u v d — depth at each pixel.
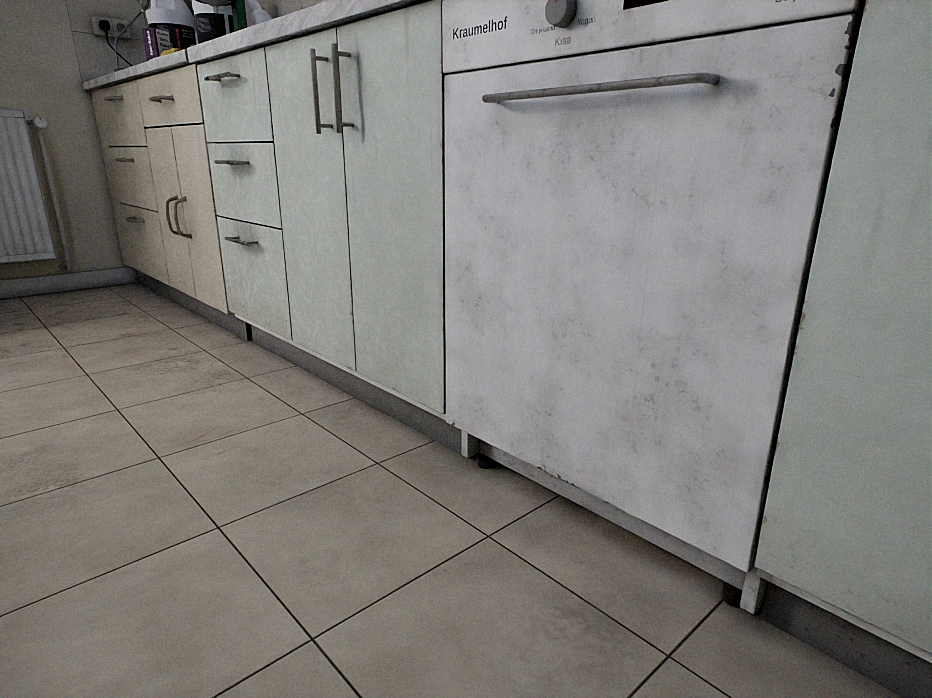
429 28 0.984
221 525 1.039
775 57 0.618
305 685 0.730
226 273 1.897
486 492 1.139
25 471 1.216
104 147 2.689
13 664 0.765
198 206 1.970
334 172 1.294
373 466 1.232
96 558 0.957
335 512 1.075
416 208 1.107
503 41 0.870
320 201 1.365
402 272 1.183
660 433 0.812
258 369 1.782
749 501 0.738
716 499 0.770
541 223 0.891
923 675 0.701
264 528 1.029
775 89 0.623
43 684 0.736
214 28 1.961
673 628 0.818
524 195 0.905
